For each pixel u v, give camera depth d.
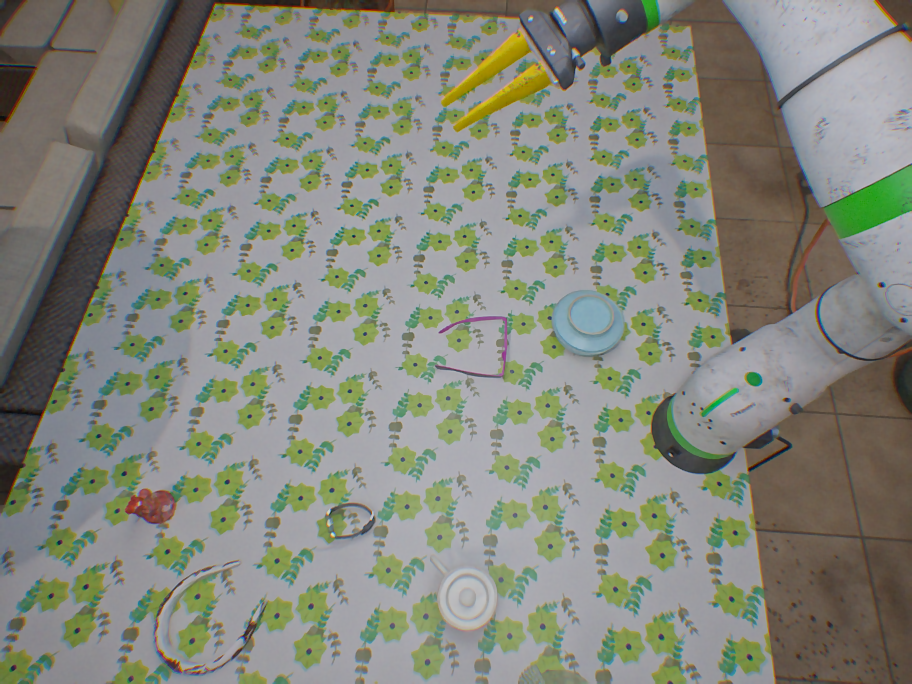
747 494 1.021
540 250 1.247
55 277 1.427
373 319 1.175
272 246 1.254
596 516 1.005
